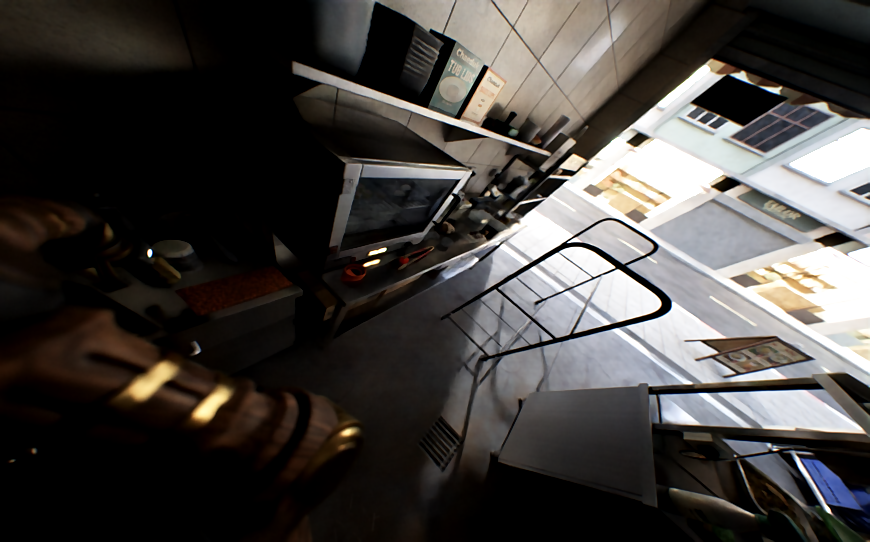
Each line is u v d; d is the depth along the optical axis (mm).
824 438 552
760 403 2887
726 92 1627
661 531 658
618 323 921
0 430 106
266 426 188
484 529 1001
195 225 626
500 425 1359
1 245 113
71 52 361
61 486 690
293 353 1193
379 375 1286
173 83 449
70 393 116
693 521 625
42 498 666
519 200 1848
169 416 144
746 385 759
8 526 621
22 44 334
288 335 935
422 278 1772
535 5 755
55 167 455
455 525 974
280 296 586
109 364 130
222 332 578
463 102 761
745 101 1598
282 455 189
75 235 273
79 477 712
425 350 1517
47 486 681
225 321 522
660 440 787
